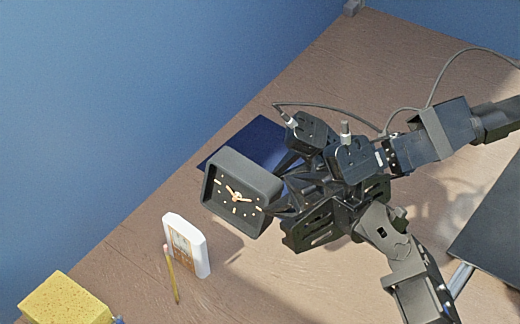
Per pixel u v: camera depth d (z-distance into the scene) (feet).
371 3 5.935
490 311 4.074
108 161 4.191
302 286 4.219
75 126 3.822
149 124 4.364
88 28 3.585
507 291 4.155
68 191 4.013
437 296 2.308
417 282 2.352
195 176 4.819
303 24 5.450
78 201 4.127
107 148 4.129
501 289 4.165
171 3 4.034
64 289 3.762
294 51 5.522
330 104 5.230
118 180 4.356
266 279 4.260
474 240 4.288
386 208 2.624
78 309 3.669
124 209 4.548
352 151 2.567
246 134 5.057
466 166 4.786
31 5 3.238
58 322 3.634
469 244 4.270
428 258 2.516
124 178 4.398
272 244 4.426
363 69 5.468
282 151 4.935
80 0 3.462
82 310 3.661
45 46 3.407
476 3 5.363
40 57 3.411
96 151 4.059
